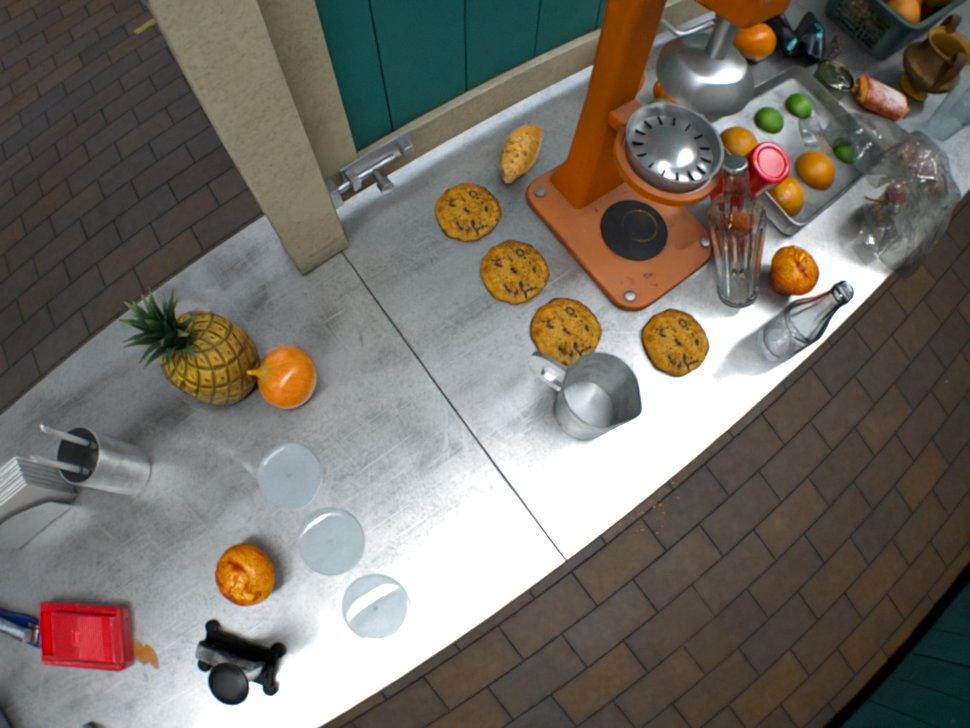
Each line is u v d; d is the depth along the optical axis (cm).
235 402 77.8
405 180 87.8
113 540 71.9
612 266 82.1
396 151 80.3
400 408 77.8
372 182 83.5
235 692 55.5
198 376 65.8
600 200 85.2
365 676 67.8
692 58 49.9
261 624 69.4
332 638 69.2
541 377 75.9
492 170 88.4
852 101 95.2
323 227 76.3
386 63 66.5
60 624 64.9
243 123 52.6
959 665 119.7
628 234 83.4
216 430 76.7
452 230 83.9
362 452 76.1
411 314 81.6
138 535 72.3
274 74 49.9
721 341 80.7
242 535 72.7
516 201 86.8
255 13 42.6
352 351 80.0
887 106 91.5
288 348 73.4
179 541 72.2
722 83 49.5
